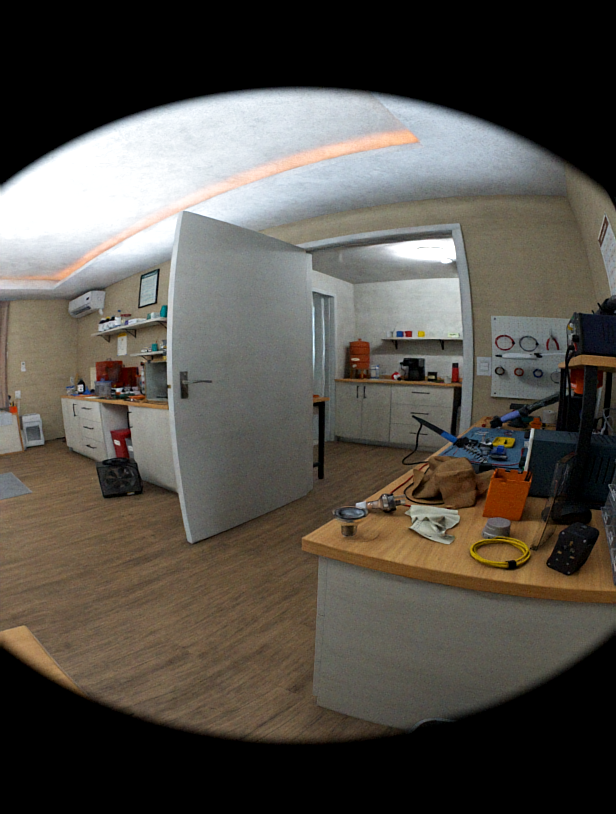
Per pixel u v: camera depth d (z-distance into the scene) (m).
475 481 0.633
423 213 1.716
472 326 1.737
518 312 1.587
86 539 1.676
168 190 1.755
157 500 2.383
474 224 1.572
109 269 3.055
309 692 0.707
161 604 1.177
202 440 1.763
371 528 0.549
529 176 1.092
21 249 2.220
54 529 1.733
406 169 1.306
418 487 0.709
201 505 1.790
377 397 4.000
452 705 0.406
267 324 2.028
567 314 1.432
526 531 0.481
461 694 0.396
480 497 0.656
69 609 1.010
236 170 1.573
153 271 3.159
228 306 1.775
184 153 1.277
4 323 3.412
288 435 2.308
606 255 0.873
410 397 3.785
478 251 1.615
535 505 0.583
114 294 3.678
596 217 0.808
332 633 0.540
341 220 2.018
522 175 1.104
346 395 4.211
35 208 1.521
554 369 1.523
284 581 1.428
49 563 1.342
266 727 0.527
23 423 3.739
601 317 0.486
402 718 0.481
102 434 3.010
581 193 0.849
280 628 1.075
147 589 1.278
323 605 0.542
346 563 0.495
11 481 2.463
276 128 1.089
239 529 1.980
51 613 0.947
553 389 1.544
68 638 0.819
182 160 1.359
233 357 1.860
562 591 0.306
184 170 1.494
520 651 0.340
